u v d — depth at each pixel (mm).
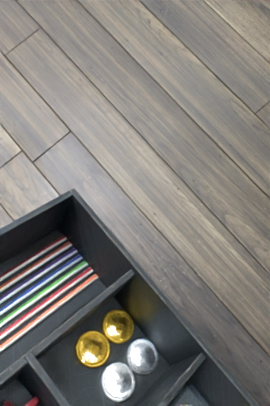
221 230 931
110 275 430
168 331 399
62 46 1052
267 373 862
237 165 963
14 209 967
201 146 976
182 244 928
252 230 927
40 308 408
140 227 942
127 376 406
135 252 930
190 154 973
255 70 1010
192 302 900
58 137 999
